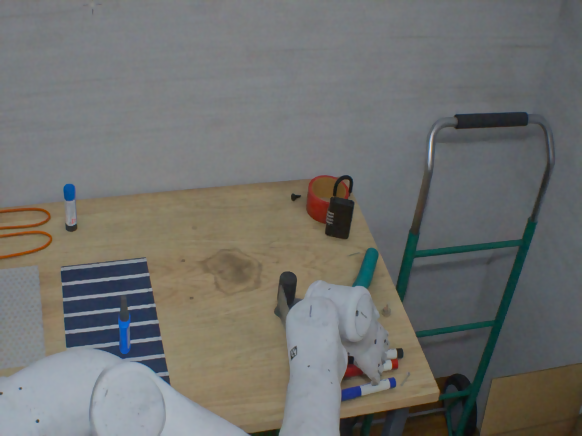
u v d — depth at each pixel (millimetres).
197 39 1710
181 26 1683
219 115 1835
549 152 1836
